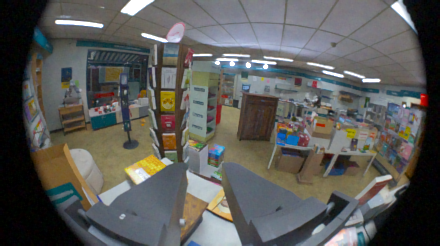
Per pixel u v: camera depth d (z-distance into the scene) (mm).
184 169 83
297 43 2229
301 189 1326
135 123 3010
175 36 998
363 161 1437
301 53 2858
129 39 2530
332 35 1302
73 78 1420
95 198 169
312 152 1441
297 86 5496
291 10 1131
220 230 272
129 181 393
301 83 5387
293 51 2884
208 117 2959
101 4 686
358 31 787
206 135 2792
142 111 3471
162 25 1989
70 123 1363
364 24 576
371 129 1091
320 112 4535
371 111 2515
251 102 2851
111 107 2523
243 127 2961
